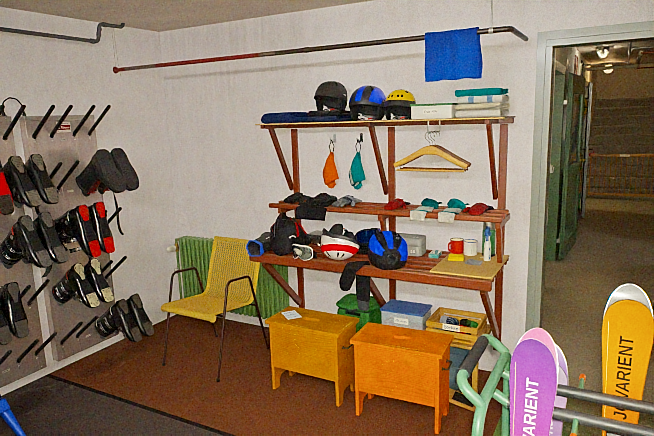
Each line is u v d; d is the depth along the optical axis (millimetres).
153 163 4266
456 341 3082
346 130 3587
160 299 4427
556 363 1223
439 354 2654
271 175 3956
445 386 2843
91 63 3713
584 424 1194
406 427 2819
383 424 2854
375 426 2838
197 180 4322
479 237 3279
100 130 3812
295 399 3137
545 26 2890
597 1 2752
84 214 3215
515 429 1254
